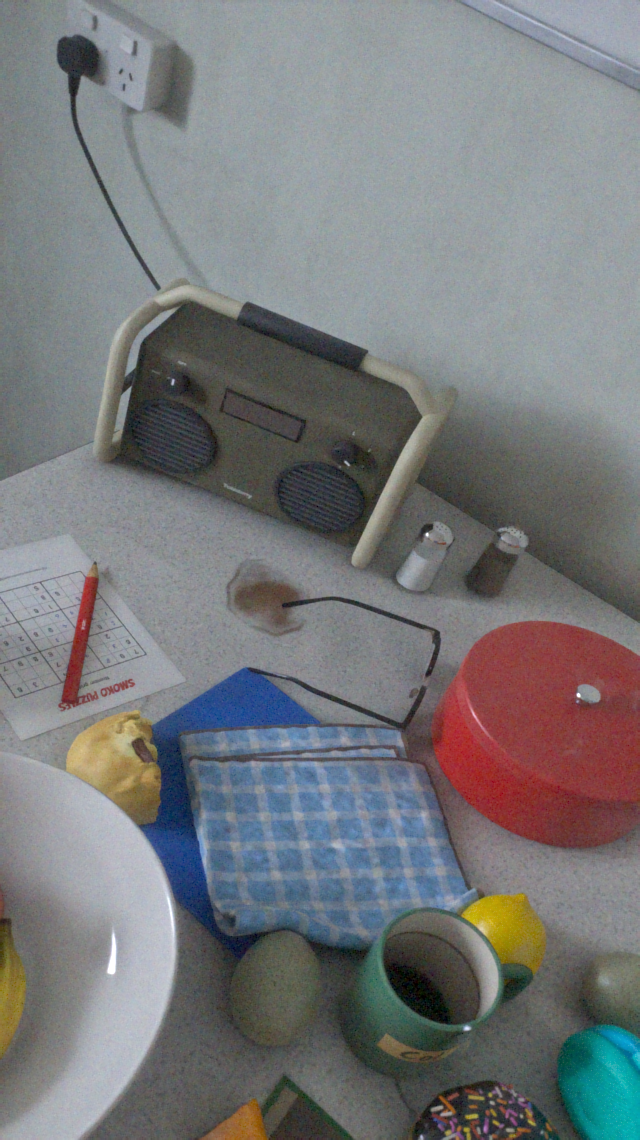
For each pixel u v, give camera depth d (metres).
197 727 0.913
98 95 1.294
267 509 1.103
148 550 1.057
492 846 0.906
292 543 1.116
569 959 0.850
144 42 1.173
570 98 0.978
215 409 1.041
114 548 1.048
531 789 0.875
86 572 1.015
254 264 1.275
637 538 1.148
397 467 0.992
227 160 1.227
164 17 1.190
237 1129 0.683
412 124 1.076
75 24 1.216
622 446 1.106
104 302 1.460
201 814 0.835
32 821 0.763
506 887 0.881
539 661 0.952
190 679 0.954
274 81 1.145
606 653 0.982
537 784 0.866
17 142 1.411
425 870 0.860
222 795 0.857
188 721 0.916
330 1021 0.770
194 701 0.932
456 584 1.132
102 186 1.283
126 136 1.298
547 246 1.052
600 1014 0.794
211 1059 0.734
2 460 1.792
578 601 1.160
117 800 0.816
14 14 1.313
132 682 0.935
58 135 1.363
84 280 1.462
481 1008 0.728
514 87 1.002
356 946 0.791
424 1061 0.728
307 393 1.021
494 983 0.724
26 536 1.031
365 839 0.862
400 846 0.867
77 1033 0.687
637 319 1.034
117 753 0.823
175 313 1.067
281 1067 0.741
